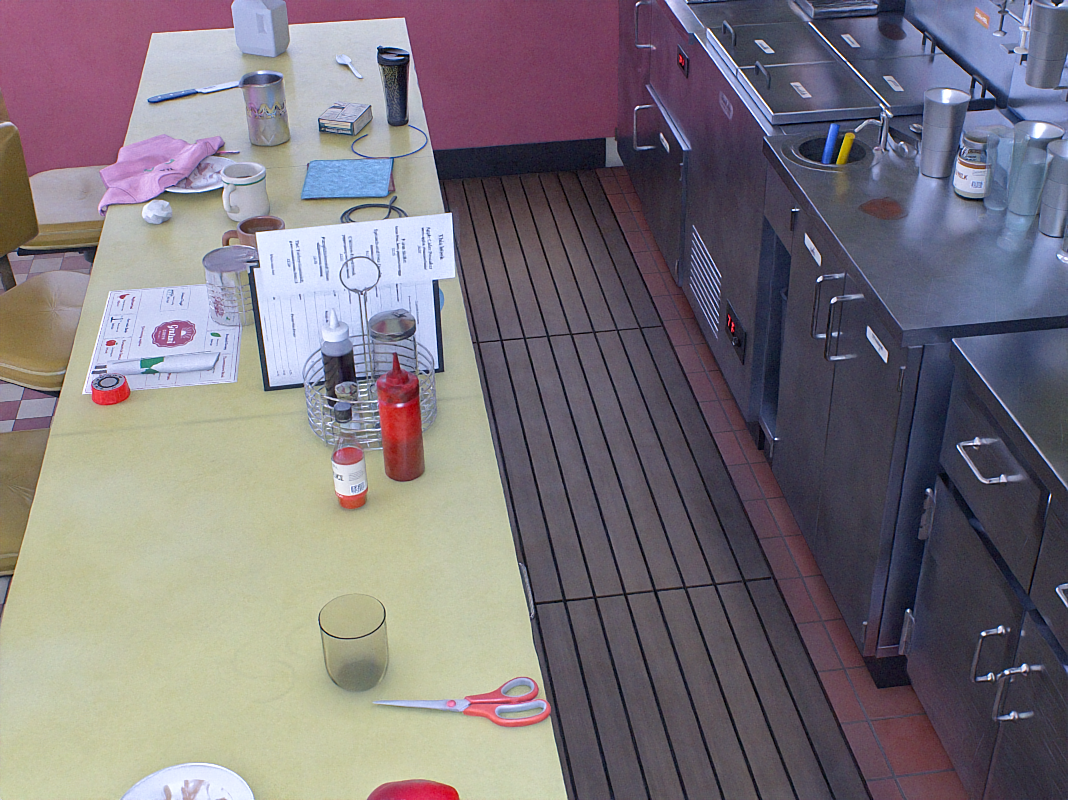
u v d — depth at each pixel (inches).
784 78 137.26
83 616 72.91
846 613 119.22
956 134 117.92
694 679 120.21
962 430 98.42
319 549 77.17
